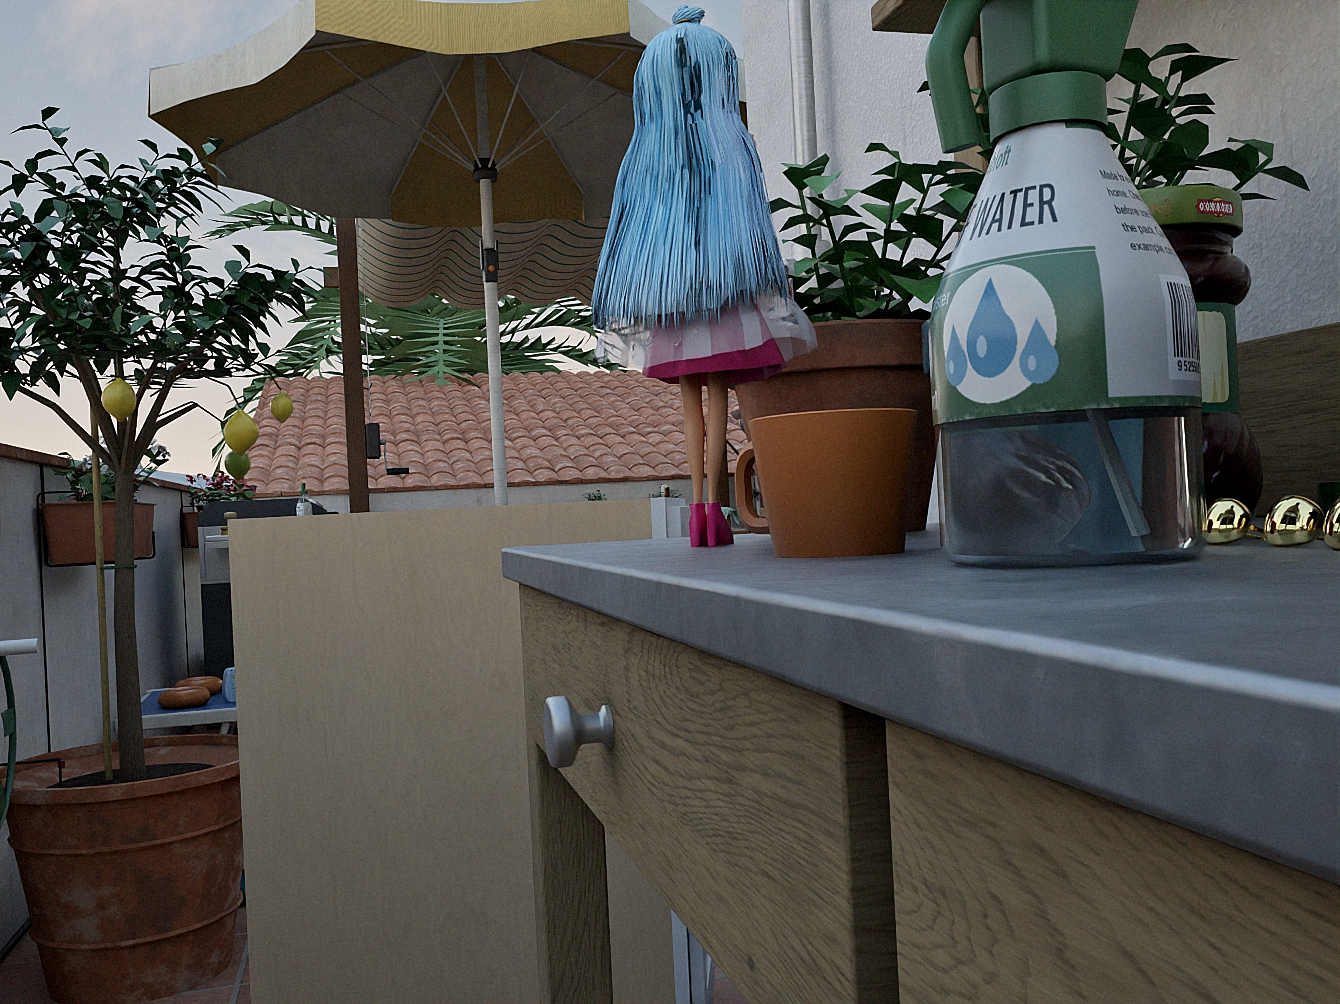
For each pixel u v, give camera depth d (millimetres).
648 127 642
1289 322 674
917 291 672
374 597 1630
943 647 205
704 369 622
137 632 4137
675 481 7784
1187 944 161
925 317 719
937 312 354
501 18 2744
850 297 733
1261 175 689
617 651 513
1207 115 729
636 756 487
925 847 235
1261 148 641
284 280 2428
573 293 7394
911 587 284
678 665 415
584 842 798
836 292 896
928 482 742
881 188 695
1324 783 125
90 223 2226
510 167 4239
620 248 638
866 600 254
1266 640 160
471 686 1619
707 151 629
